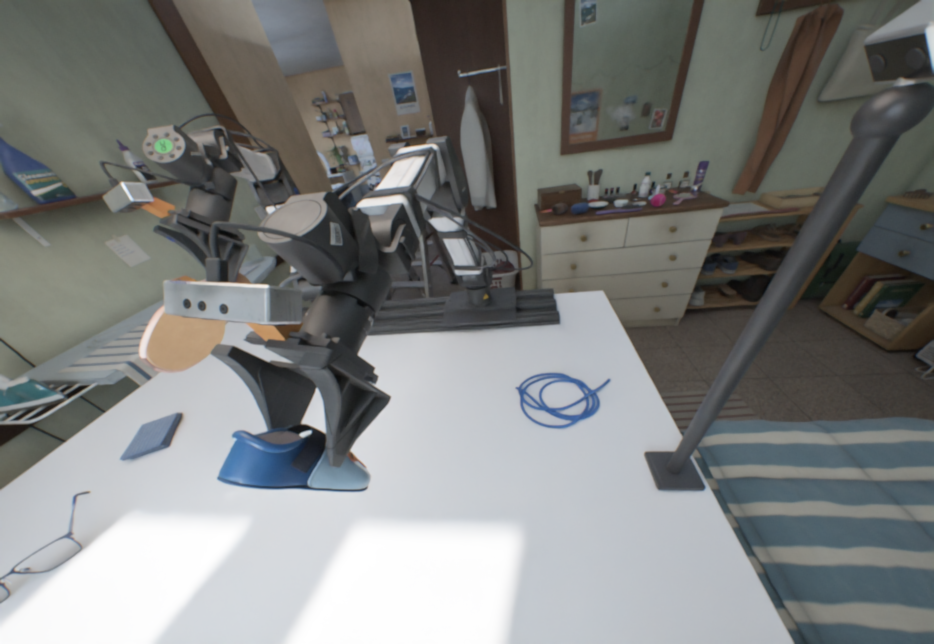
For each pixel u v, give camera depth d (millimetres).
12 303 992
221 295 186
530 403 588
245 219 1873
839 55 1449
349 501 475
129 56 1347
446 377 680
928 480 654
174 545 455
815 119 1613
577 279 1862
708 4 1369
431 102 2249
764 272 1888
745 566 350
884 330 1666
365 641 340
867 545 575
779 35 1418
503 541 403
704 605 328
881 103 158
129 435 661
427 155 400
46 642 378
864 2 1335
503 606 349
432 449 532
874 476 678
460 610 351
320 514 464
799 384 1556
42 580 439
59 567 451
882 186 1798
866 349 1686
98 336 1100
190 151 452
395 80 3704
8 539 498
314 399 677
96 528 494
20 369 999
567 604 344
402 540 420
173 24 1520
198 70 1629
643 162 1797
